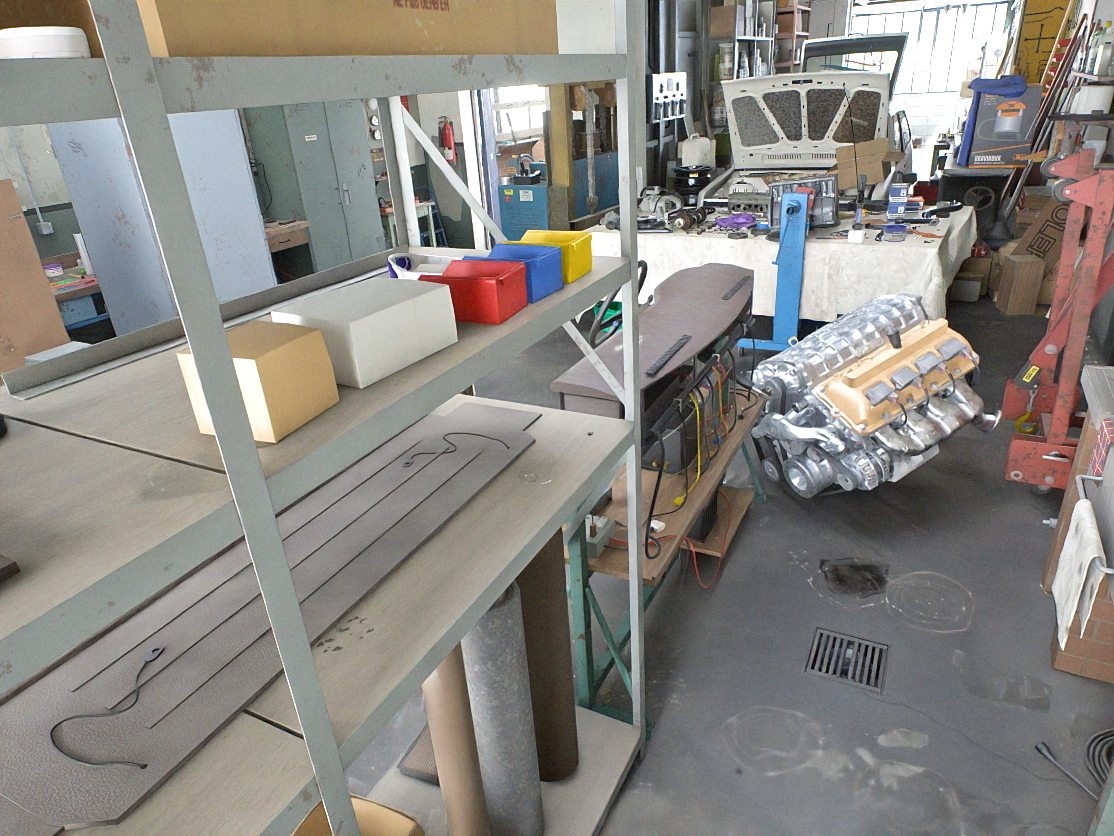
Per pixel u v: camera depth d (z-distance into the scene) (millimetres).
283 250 6200
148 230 3051
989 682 2302
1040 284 5358
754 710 2258
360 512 1370
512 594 1528
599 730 2102
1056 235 5436
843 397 2915
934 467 3519
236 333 853
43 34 507
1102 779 1973
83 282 4355
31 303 2495
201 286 633
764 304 4874
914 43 15374
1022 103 5943
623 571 2022
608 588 2839
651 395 2108
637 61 6541
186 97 598
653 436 1997
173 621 1119
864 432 2880
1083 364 4539
